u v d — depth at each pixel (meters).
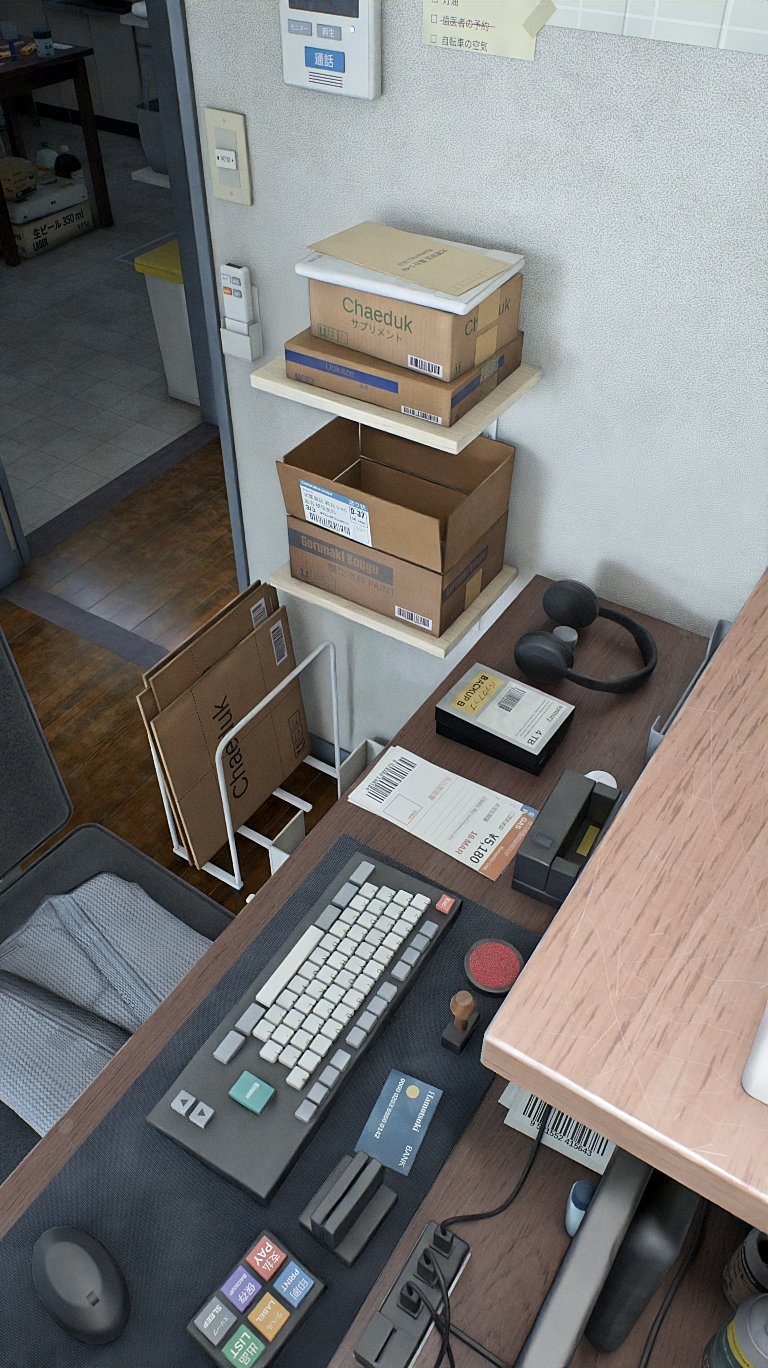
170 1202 0.884
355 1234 0.854
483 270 1.210
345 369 1.268
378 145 1.299
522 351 1.361
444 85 1.206
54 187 4.354
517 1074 0.286
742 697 0.384
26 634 2.528
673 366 1.257
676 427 1.303
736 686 0.388
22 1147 1.173
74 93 5.574
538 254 1.267
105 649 2.490
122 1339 0.809
